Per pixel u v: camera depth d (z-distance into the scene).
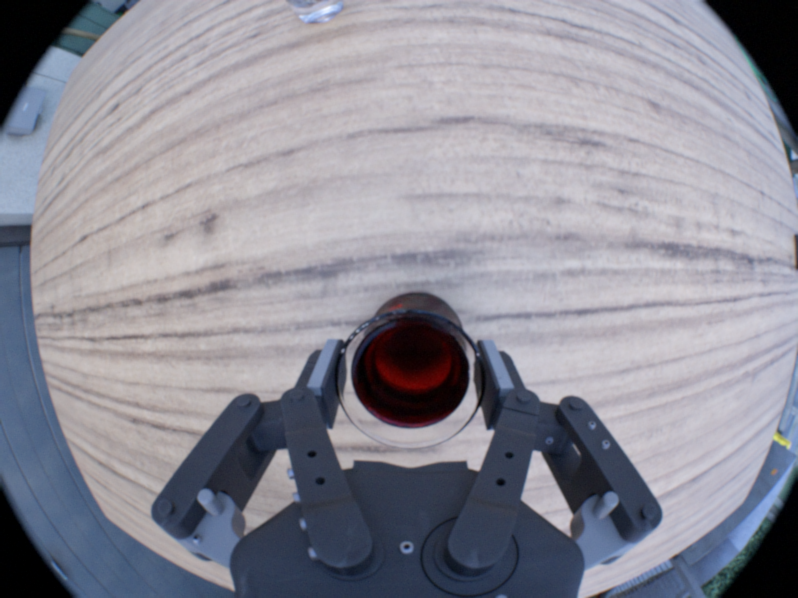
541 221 0.189
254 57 0.188
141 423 0.256
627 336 0.192
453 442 0.217
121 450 0.275
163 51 0.190
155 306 0.229
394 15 0.172
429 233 0.198
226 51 0.188
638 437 0.202
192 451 0.070
